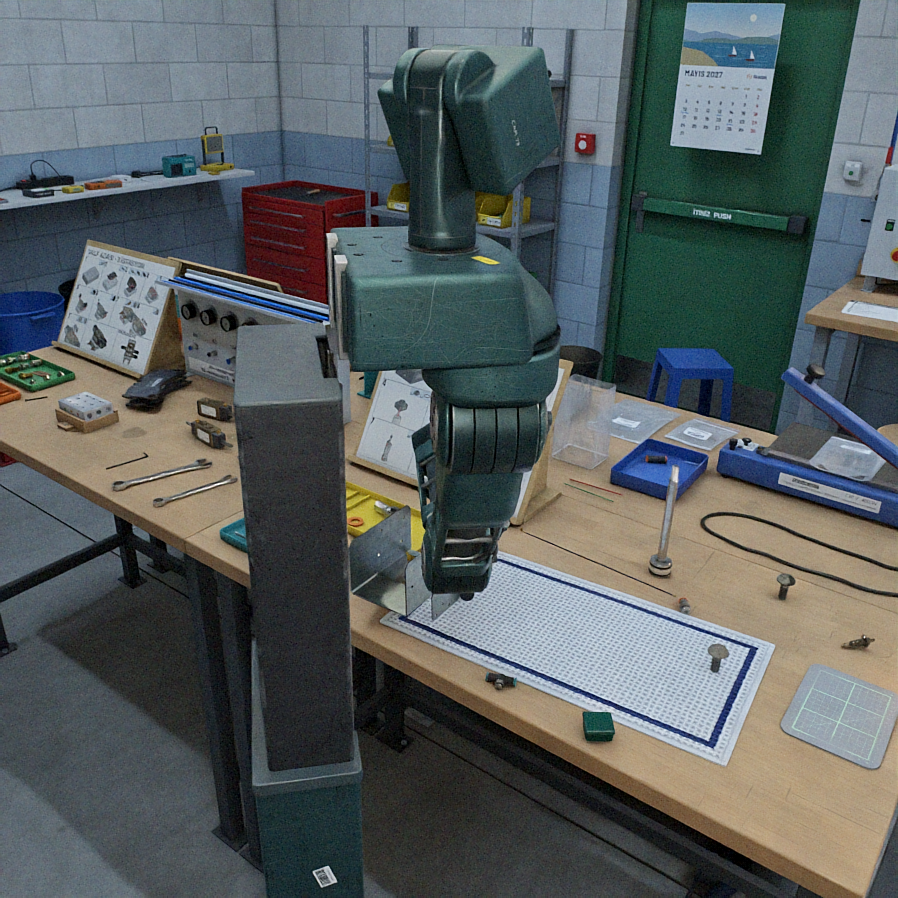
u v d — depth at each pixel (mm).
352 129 4977
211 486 1752
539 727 1165
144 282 2339
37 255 4294
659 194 4152
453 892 1902
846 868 968
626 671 1269
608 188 4137
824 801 1056
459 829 2057
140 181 4387
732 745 1137
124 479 1781
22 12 3902
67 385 2248
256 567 751
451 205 728
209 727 1866
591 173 4165
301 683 816
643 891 1913
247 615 1672
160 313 2285
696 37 3652
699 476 1857
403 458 1805
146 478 1771
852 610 1423
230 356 2220
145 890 1883
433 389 794
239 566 1500
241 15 4853
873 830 1016
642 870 1963
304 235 4802
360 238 791
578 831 2059
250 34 4938
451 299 684
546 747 1168
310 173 5296
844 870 965
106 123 4389
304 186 5284
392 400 1840
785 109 3679
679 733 1155
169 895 1874
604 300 4440
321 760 863
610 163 4088
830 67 3518
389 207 4555
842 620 1397
